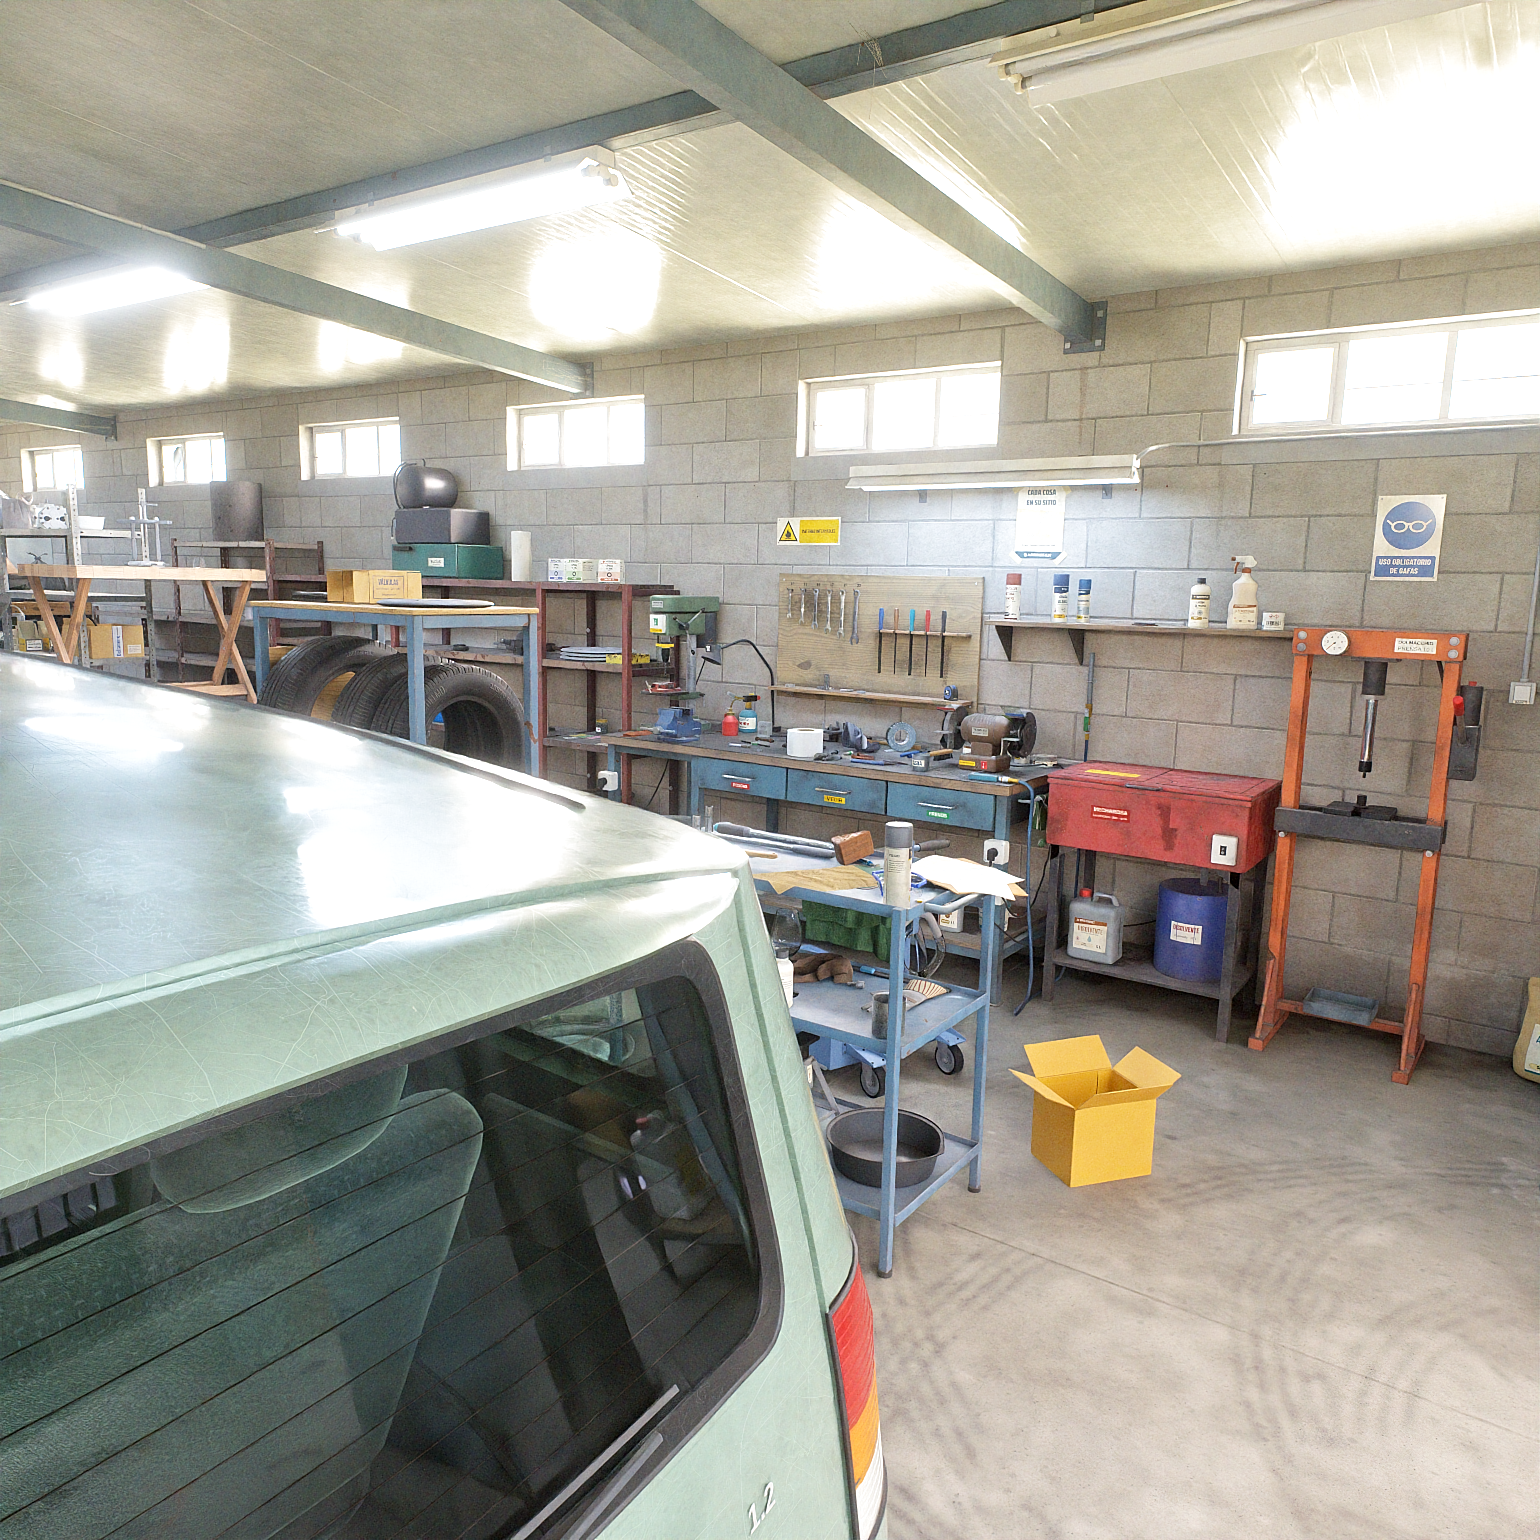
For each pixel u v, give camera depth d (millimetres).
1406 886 4309
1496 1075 4039
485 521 6696
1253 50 2529
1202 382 4503
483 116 3453
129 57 3258
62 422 8807
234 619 6691
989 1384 2420
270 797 943
